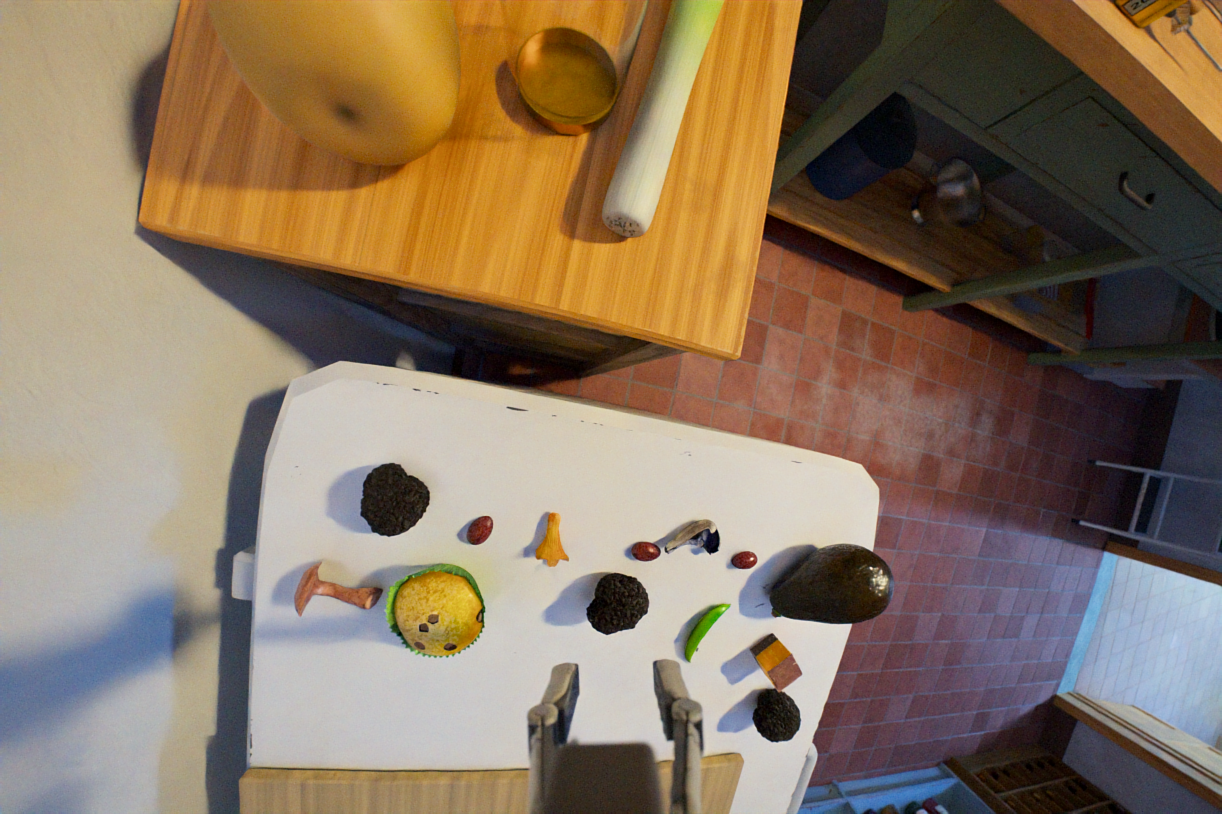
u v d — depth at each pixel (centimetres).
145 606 21.8
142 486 20.7
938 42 43.2
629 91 21.3
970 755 178.5
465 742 27.4
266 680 23.9
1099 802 156.0
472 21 19.0
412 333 62.6
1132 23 35.2
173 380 21.7
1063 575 177.9
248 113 17.4
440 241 20.2
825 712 149.7
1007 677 177.3
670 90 18.8
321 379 23.1
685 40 18.5
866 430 136.1
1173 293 116.7
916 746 167.1
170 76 16.4
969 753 178.6
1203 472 155.1
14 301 13.6
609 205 19.5
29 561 15.5
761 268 120.0
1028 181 111.5
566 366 111.1
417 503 22.4
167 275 20.0
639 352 38.2
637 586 26.3
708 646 30.8
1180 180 50.5
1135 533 153.0
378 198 19.3
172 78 16.4
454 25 14.4
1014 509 161.7
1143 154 48.6
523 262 21.3
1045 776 170.8
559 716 12.1
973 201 101.3
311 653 24.3
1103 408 170.0
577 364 101.7
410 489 22.3
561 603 27.7
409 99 13.8
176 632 24.4
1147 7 33.4
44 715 16.7
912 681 159.7
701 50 19.3
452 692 26.8
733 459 29.2
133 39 15.4
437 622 22.1
